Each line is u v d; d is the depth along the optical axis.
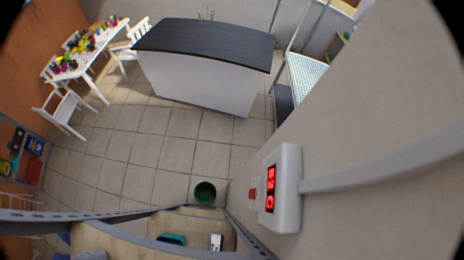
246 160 1.661
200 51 0.999
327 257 0.101
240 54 1.023
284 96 1.735
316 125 0.166
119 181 1.426
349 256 0.077
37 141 1.127
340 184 0.100
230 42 1.072
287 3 1.532
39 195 1.097
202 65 1.128
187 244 0.528
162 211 0.562
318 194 0.144
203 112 1.807
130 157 1.532
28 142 0.943
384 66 0.064
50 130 1.466
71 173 1.341
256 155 0.465
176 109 1.788
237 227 0.439
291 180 0.175
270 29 1.268
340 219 0.102
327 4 1.301
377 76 0.073
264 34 1.181
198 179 1.542
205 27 1.138
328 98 0.142
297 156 0.186
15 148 0.652
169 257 0.169
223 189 1.534
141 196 1.411
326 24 1.668
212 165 1.606
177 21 1.166
